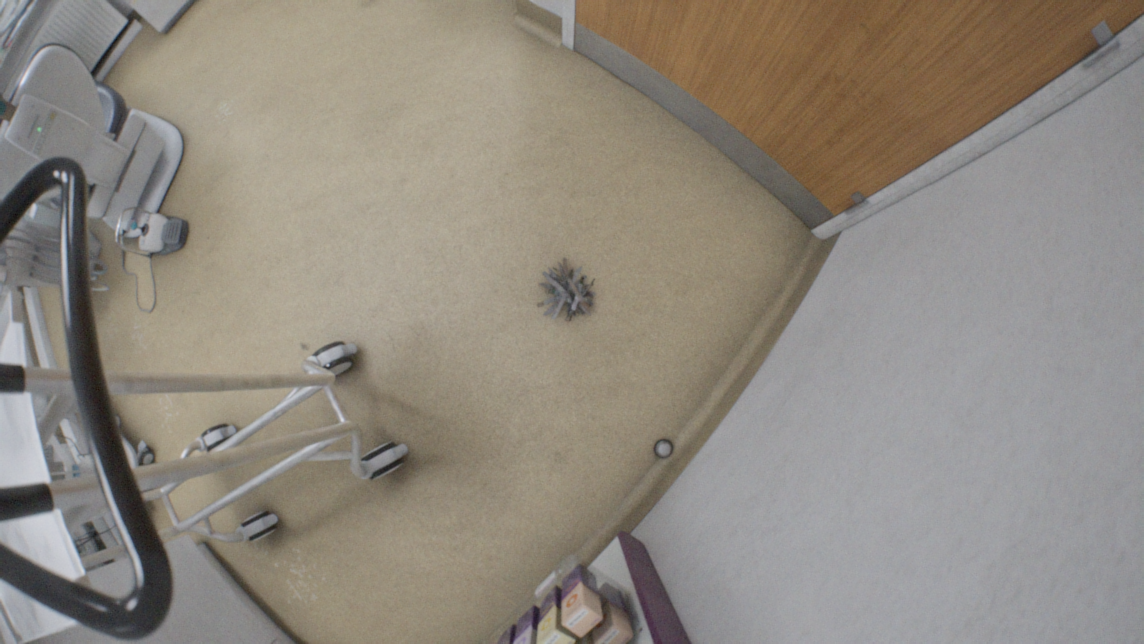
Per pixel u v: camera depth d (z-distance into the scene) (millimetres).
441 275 1115
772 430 714
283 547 1017
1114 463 99
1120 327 133
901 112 586
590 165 1150
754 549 509
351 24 1236
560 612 502
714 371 1079
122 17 1141
